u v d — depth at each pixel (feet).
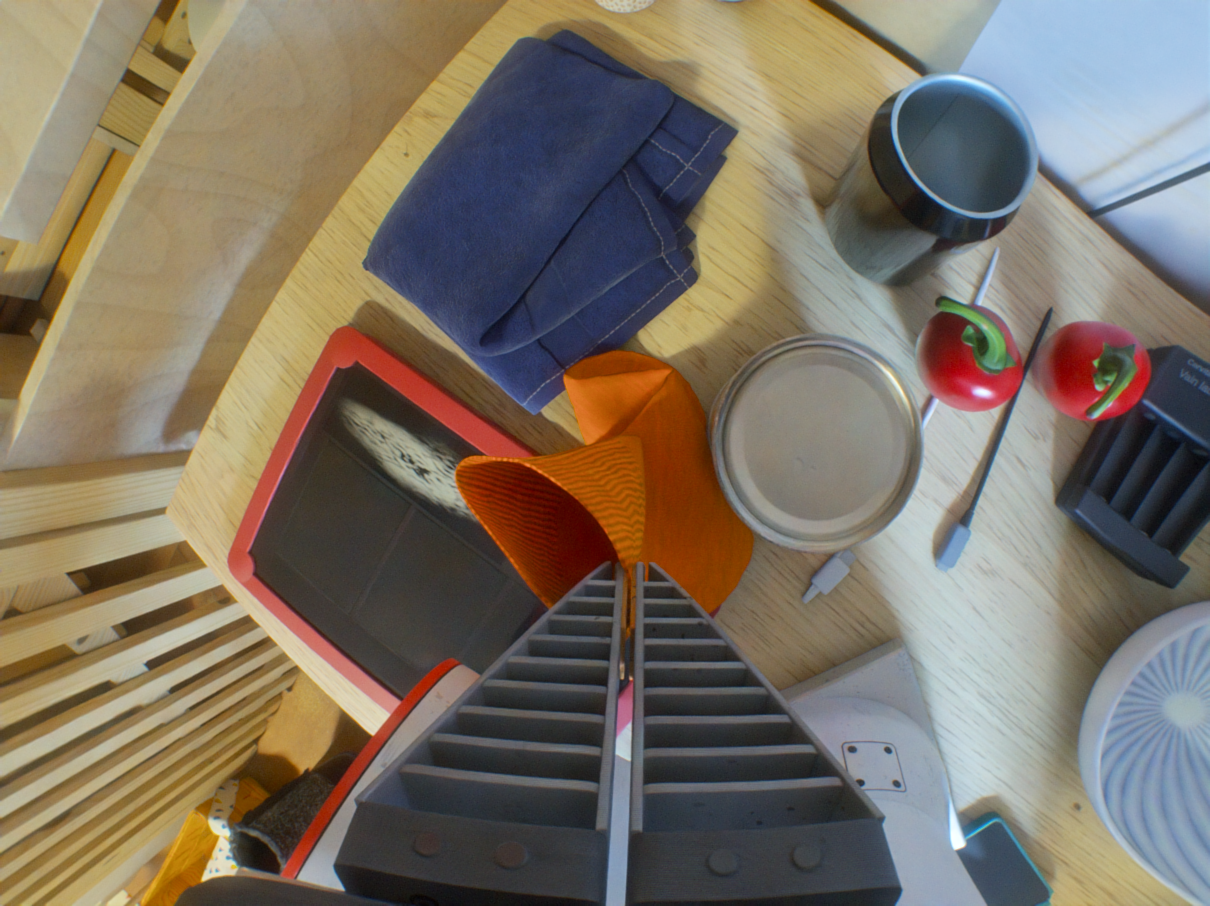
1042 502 0.929
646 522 0.973
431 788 0.294
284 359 1.145
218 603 2.152
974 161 0.716
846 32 0.917
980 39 0.793
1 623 1.126
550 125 0.938
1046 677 0.945
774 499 0.633
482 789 0.290
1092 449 0.870
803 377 0.619
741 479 0.636
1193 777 0.875
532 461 0.593
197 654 2.202
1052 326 0.902
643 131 0.932
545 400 1.010
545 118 0.940
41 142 0.853
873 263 0.848
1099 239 0.869
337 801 0.405
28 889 2.225
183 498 1.221
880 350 0.965
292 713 4.049
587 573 0.760
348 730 3.969
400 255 0.985
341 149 1.234
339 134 1.190
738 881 0.226
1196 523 0.824
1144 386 0.687
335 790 0.410
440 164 0.970
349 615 1.122
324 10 0.885
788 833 0.248
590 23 0.994
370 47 1.052
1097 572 0.915
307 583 1.133
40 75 0.833
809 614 1.017
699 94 0.976
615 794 0.503
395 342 1.101
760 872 0.229
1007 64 0.797
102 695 1.697
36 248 3.967
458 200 0.965
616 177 0.963
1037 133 0.873
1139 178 0.797
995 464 0.942
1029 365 0.910
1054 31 0.705
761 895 0.218
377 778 0.281
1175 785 0.875
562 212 0.923
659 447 0.965
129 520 1.311
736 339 1.004
